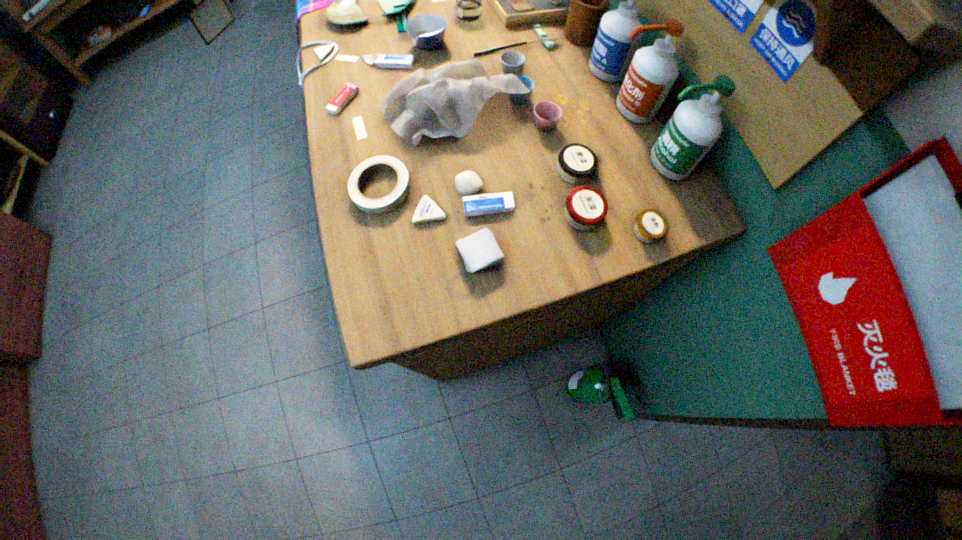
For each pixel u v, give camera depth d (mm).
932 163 172
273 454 1167
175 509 1064
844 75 236
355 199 480
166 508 1061
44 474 1025
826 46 225
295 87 1682
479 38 604
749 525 1066
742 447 1168
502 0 635
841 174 299
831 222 300
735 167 479
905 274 224
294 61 1752
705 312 672
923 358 206
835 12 180
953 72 135
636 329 1012
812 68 270
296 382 1250
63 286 1349
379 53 588
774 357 496
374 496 1137
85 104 1822
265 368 1262
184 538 1028
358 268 470
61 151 1677
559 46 600
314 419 1213
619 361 1199
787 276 390
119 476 1080
